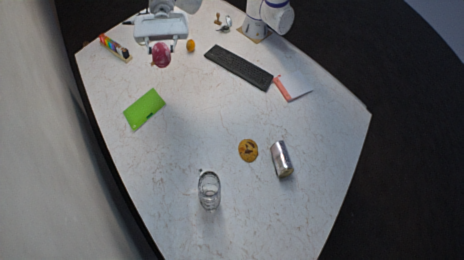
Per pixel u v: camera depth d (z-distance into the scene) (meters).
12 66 0.302
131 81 1.051
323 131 0.945
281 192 0.773
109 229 0.623
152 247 1.286
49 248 0.212
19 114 0.285
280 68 1.173
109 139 0.848
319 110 1.018
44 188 0.291
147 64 1.131
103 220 0.613
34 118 0.375
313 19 3.246
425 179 1.639
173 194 0.744
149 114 0.928
